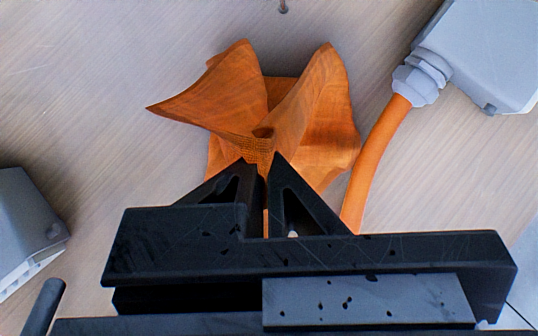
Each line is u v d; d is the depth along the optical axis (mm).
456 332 66
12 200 245
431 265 75
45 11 317
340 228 107
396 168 252
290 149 169
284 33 288
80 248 260
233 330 76
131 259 82
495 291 79
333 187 253
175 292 85
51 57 304
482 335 65
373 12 284
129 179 269
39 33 311
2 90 300
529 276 866
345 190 251
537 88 217
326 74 243
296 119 183
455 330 66
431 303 72
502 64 225
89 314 247
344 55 278
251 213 100
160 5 306
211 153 261
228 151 213
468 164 247
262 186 138
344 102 262
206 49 291
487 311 83
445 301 72
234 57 216
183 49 293
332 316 71
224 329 76
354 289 75
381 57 274
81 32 307
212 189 111
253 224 102
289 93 185
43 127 288
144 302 84
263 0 297
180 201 106
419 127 257
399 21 280
